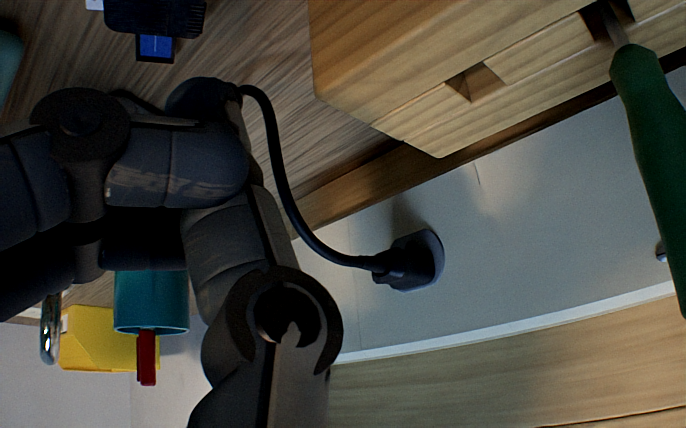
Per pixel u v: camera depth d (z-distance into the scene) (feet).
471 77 0.495
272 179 1.057
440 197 0.708
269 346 0.209
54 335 1.108
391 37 0.387
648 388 0.528
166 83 0.681
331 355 0.225
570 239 0.547
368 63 0.405
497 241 0.622
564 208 0.561
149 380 1.182
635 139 0.318
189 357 2.778
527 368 0.667
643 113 0.309
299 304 0.230
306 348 0.217
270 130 0.562
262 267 0.237
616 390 0.560
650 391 0.525
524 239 0.593
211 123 0.246
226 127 0.248
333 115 0.833
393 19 0.390
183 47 0.612
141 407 3.242
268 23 0.594
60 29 0.527
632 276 0.480
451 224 0.683
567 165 0.569
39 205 0.177
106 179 0.206
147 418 3.128
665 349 0.526
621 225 0.502
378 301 0.751
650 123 0.302
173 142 0.222
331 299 0.246
